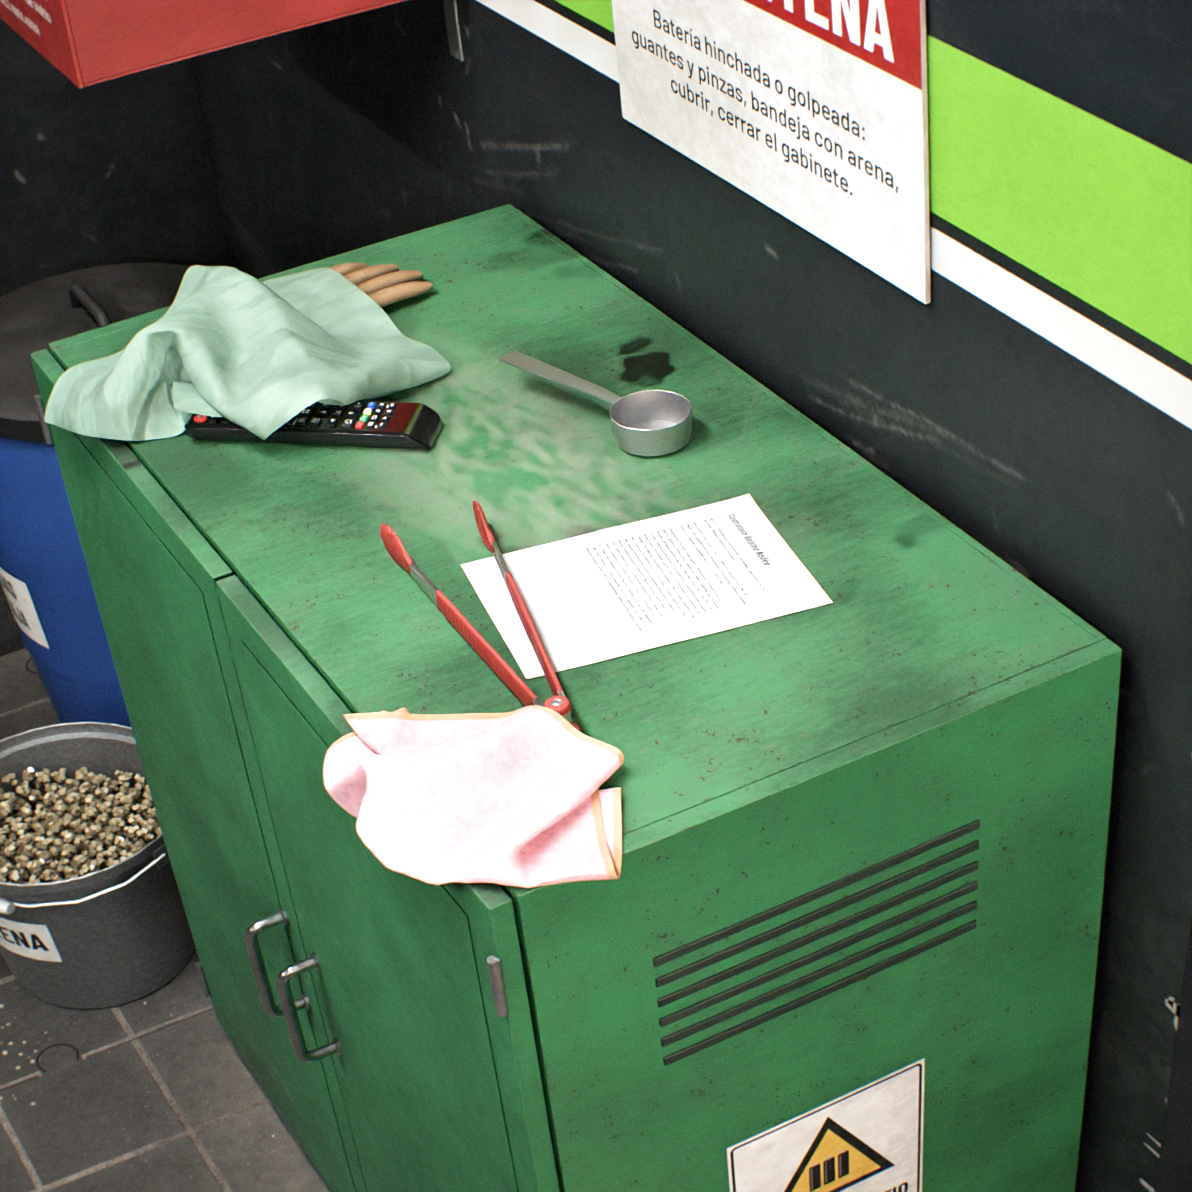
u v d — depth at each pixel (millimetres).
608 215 1981
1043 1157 1830
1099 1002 1751
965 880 1576
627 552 1656
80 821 2609
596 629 1585
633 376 1858
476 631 1556
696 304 1901
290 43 2516
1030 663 1518
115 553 1967
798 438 1763
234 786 1900
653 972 1473
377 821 1416
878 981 1592
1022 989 1682
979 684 1505
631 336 1911
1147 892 1629
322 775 1609
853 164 1591
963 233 1516
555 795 1423
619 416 1778
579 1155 1541
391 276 1991
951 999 1646
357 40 2337
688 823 1418
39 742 2673
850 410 1744
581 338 1915
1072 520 1535
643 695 1524
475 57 2095
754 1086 1591
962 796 1525
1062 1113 1806
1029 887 1616
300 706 1592
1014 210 1454
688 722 1498
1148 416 1414
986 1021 1682
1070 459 1509
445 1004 1557
